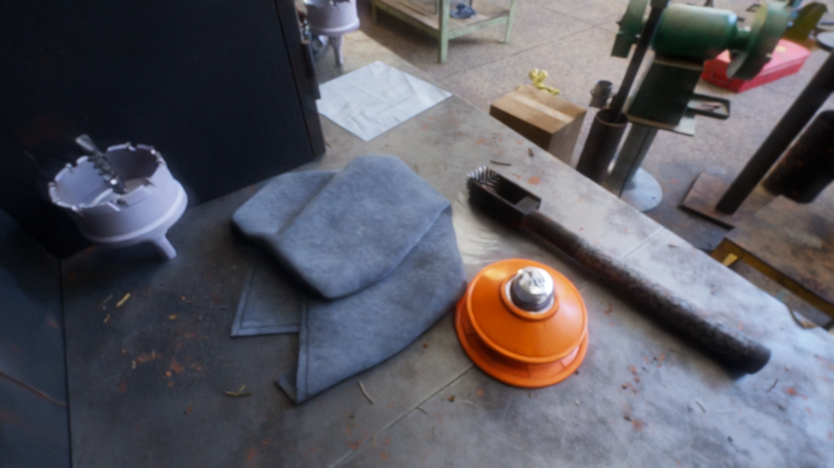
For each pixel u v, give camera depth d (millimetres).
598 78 2600
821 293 1034
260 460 250
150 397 278
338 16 568
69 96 299
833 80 1242
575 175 441
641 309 321
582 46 2957
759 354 270
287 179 407
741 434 256
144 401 276
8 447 212
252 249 365
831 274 1076
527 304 270
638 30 1386
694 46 1303
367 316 308
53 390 270
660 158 1994
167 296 337
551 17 3384
